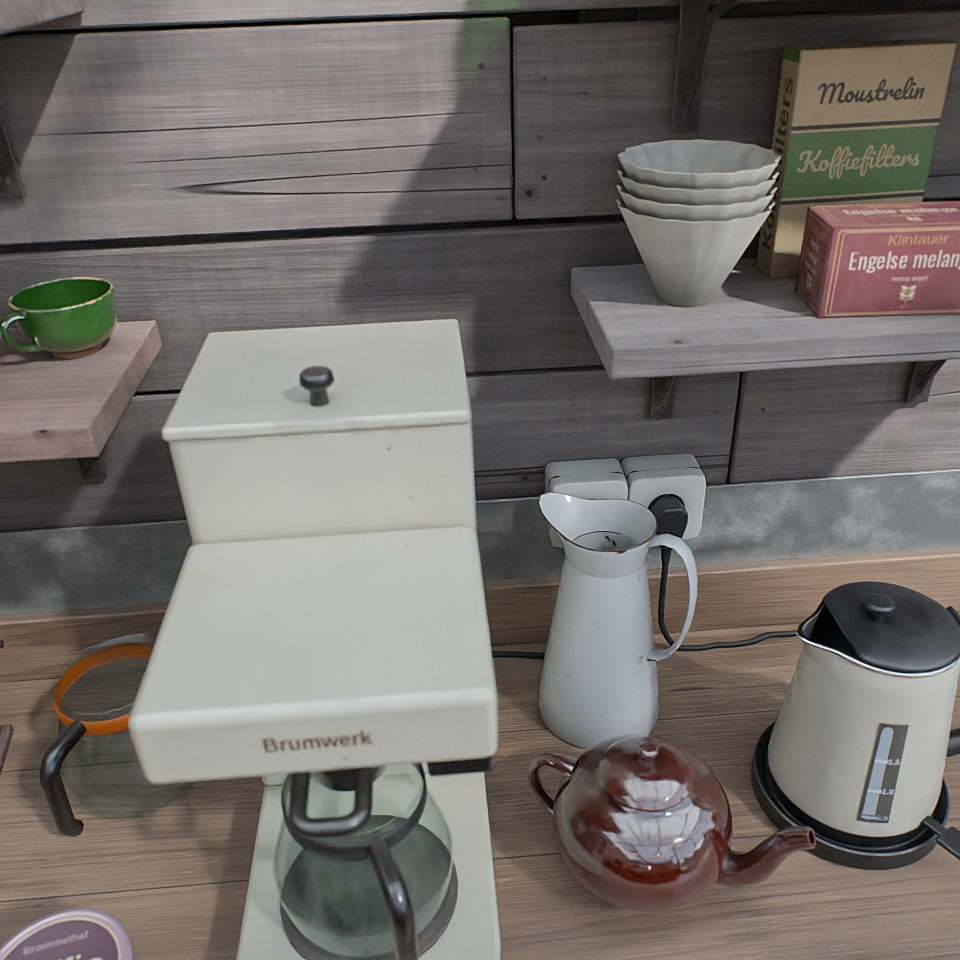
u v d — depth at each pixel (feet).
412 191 2.734
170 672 1.771
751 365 2.373
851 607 2.624
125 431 3.073
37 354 2.644
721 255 2.395
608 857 2.435
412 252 2.831
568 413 3.169
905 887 2.662
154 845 2.859
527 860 2.775
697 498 3.197
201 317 2.887
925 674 2.432
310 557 2.083
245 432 2.014
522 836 2.848
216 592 1.982
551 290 2.931
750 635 3.614
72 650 3.446
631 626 2.937
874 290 2.406
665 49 2.579
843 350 2.371
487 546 3.400
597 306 2.571
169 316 2.878
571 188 2.762
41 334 2.497
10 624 3.360
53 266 2.768
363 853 2.131
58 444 2.265
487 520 3.339
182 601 1.959
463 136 2.663
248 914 2.442
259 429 2.013
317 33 2.493
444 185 2.732
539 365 3.066
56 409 2.331
